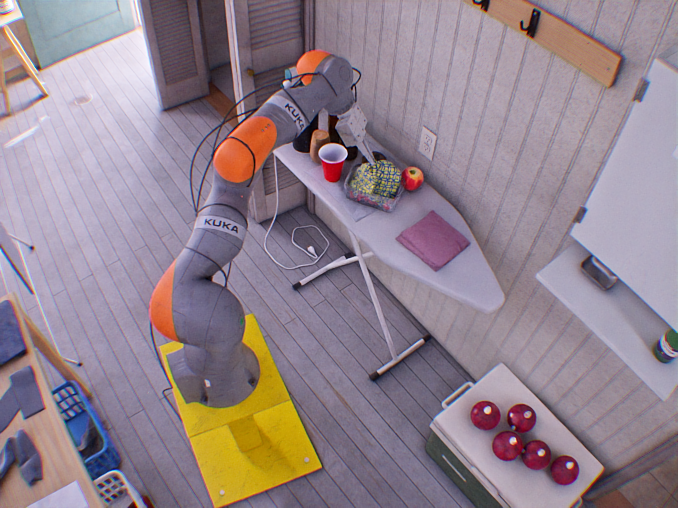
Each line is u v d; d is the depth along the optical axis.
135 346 2.370
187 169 3.122
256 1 1.887
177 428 2.133
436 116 1.704
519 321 1.851
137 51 4.011
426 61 1.608
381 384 2.305
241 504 1.944
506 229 1.684
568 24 1.108
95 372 2.270
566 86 1.219
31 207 2.902
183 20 3.076
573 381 1.731
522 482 1.667
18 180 3.048
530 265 1.665
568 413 1.834
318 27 2.004
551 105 1.291
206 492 1.966
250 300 2.559
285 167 2.671
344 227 2.699
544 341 1.777
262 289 2.602
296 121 1.433
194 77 3.422
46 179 3.054
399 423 2.191
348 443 2.129
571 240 1.459
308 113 1.457
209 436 2.108
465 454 1.751
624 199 1.023
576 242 1.437
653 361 1.194
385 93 1.871
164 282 1.254
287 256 2.734
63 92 3.659
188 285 1.238
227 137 1.341
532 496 1.632
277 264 2.700
